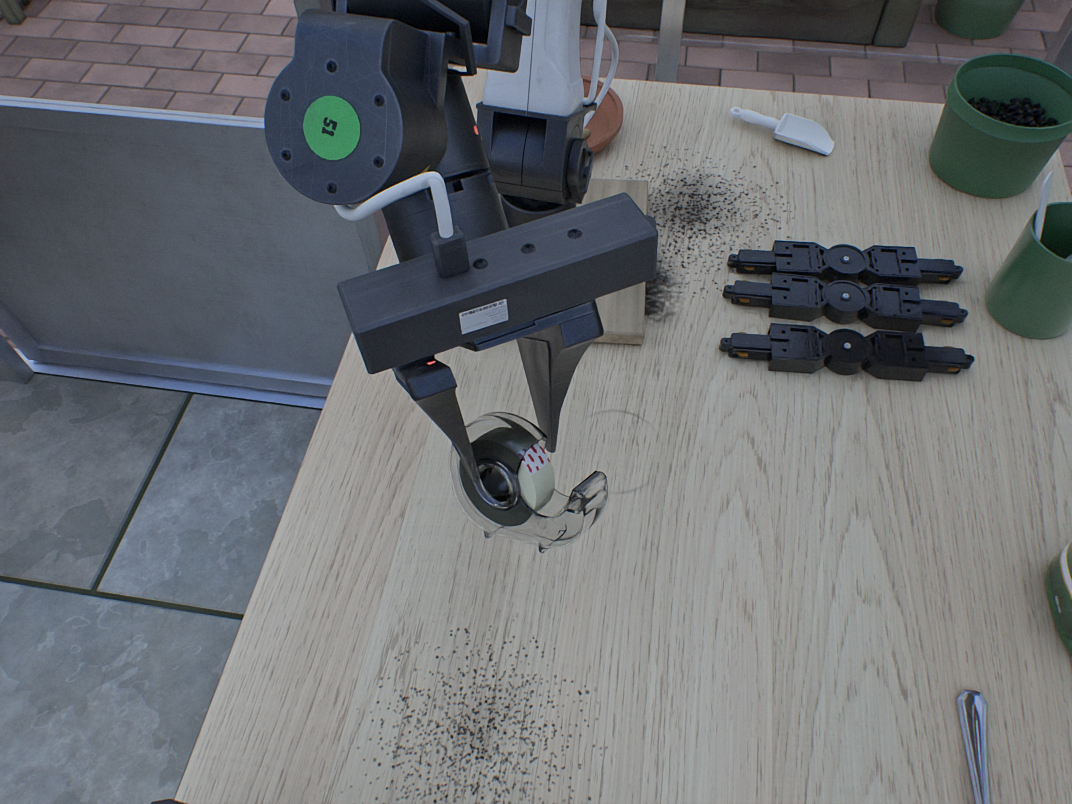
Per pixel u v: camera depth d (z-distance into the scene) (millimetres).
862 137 825
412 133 319
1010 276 657
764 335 664
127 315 1638
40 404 1774
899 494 598
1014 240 739
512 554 579
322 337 1589
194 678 1431
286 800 492
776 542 579
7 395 1790
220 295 1533
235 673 536
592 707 518
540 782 494
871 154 810
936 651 533
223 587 1525
